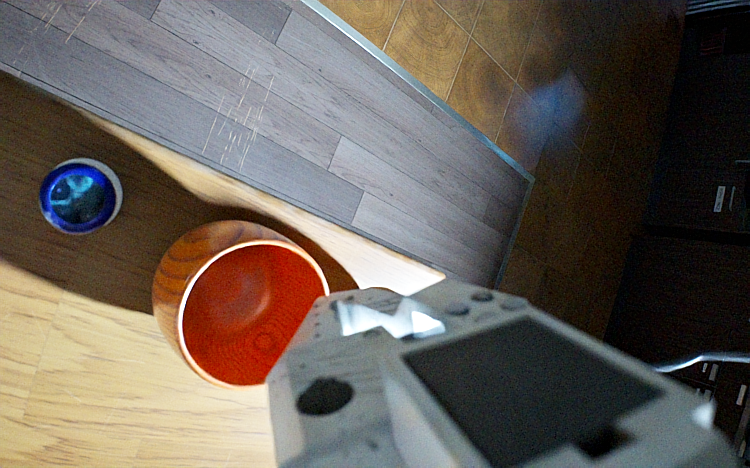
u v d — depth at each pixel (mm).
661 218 2551
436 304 110
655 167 2759
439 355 64
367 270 296
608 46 2210
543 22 1834
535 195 1935
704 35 2797
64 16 825
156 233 212
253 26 1090
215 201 229
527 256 1954
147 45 943
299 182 1227
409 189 1480
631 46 2382
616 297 2586
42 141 176
